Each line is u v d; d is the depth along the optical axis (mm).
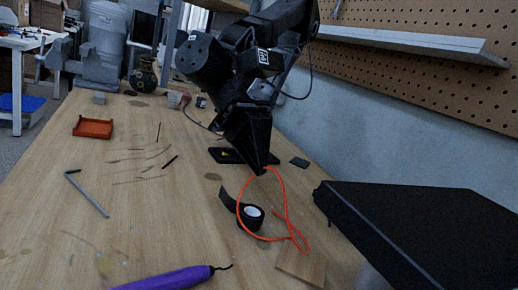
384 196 160
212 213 465
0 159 1855
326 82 892
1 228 323
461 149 522
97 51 4349
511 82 449
